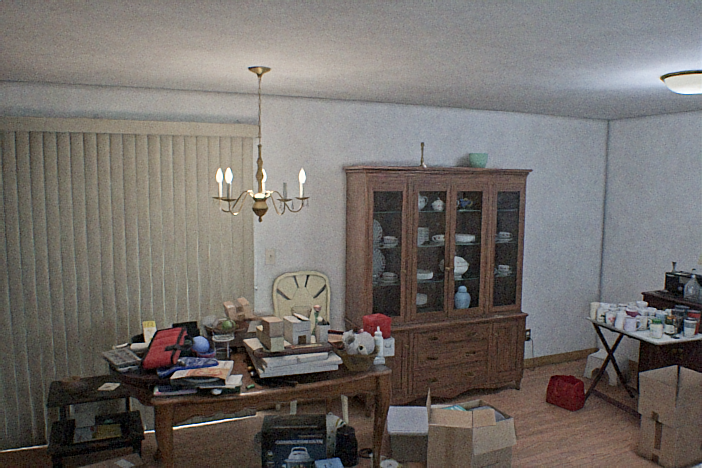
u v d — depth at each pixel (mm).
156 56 2807
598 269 5627
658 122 4953
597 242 5584
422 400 4575
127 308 3790
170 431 2678
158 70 3181
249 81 3560
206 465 3483
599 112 4921
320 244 4414
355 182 4266
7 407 3553
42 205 3521
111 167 3670
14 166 3434
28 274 3528
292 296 4320
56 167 3531
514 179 4627
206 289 3991
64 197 3569
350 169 4329
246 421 4140
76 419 3467
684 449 3423
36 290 3564
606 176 5534
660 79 3182
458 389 4537
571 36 2335
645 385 3536
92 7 1971
